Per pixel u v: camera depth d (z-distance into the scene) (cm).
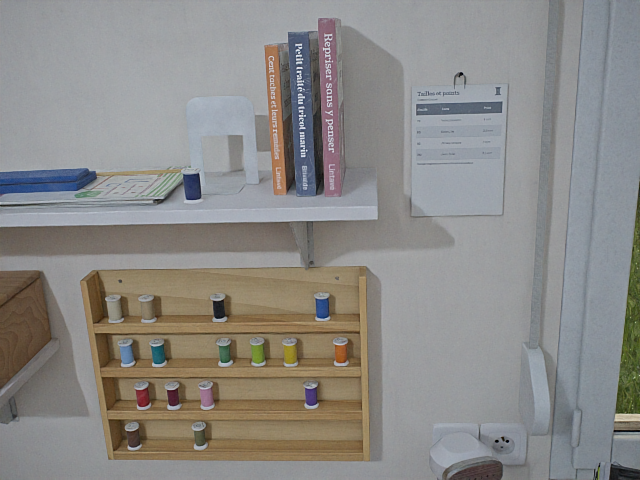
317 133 94.1
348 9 100.7
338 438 122.6
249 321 113.2
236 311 116.2
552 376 116.9
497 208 108.0
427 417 120.9
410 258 112.0
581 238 109.1
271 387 120.3
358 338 116.3
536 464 122.5
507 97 102.7
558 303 112.8
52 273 116.9
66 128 108.9
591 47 100.2
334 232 111.4
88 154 110.0
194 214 85.7
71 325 119.8
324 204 85.6
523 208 108.2
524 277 111.8
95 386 123.3
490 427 119.8
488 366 117.1
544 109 100.7
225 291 115.1
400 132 105.8
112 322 114.5
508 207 108.3
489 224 109.4
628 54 98.5
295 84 85.6
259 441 123.2
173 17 102.6
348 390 119.5
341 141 92.7
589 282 109.6
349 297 114.1
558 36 100.0
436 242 110.9
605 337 112.2
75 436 126.9
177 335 118.3
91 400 124.3
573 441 117.6
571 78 101.7
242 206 86.2
